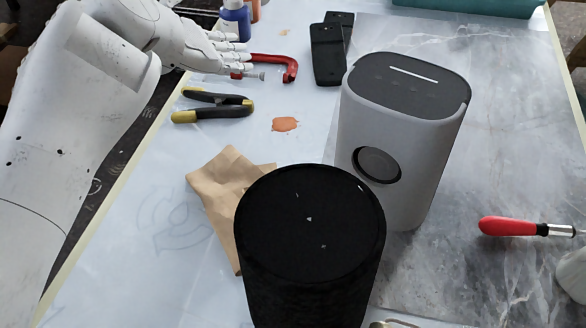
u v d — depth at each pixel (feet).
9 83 6.862
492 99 2.950
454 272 2.108
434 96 1.774
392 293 2.038
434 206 2.366
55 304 2.021
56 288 2.066
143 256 2.182
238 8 3.237
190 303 2.018
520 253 2.175
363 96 1.779
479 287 2.057
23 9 8.458
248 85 3.076
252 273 1.318
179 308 2.001
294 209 1.428
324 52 3.145
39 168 1.079
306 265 1.298
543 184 2.463
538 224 2.192
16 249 1.003
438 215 2.327
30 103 1.140
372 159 1.969
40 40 1.187
